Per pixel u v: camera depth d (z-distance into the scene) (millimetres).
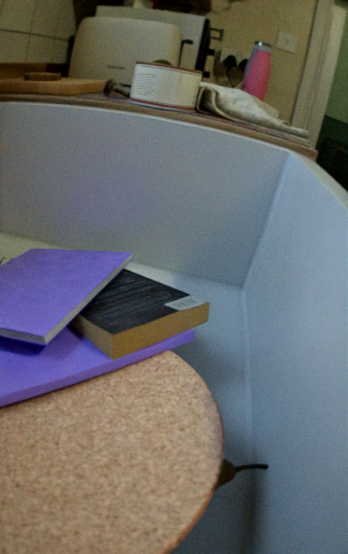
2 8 501
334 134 3264
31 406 246
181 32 695
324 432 184
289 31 1066
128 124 434
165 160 454
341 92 2989
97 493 171
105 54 673
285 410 256
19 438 212
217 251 512
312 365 235
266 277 429
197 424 224
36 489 170
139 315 317
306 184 341
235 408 344
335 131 3243
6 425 224
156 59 673
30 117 442
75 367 273
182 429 221
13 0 519
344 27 2556
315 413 205
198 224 495
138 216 502
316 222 294
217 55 1183
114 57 675
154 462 194
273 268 407
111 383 274
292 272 334
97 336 302
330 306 231
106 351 291
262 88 805
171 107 449
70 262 445
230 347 425
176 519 152
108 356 289
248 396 358
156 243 520
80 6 831
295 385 254
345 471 144
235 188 459
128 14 755
